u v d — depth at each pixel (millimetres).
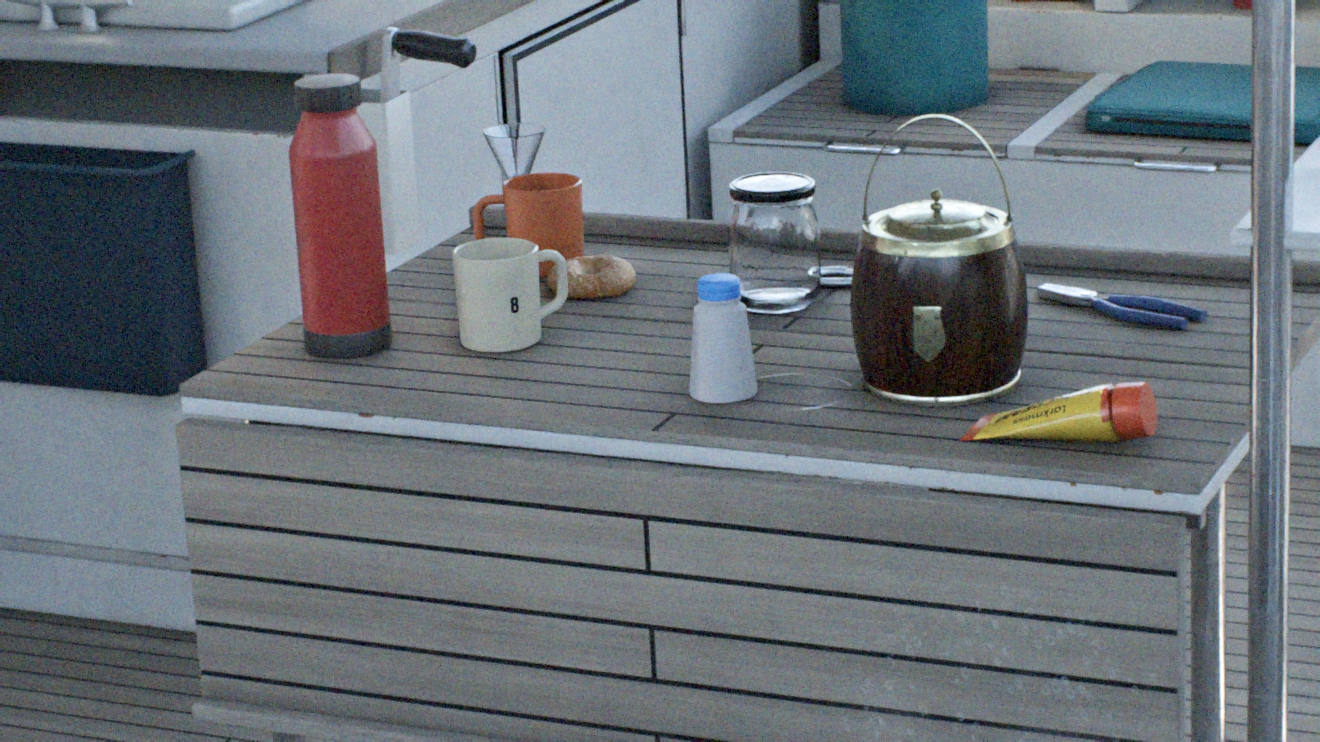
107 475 4378
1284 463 2448
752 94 5399
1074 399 2738
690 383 2914
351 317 3068
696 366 2898
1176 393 2859
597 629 2888
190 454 3011
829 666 2803
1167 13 5305
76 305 4171
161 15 4226
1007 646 2726
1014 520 2688
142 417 4325
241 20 4207
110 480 4379
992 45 5427
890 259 2831
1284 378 2427
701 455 2824
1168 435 2754
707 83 5218
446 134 4395
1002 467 2710
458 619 2945
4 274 4203
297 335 3160
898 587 2751
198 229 4196
